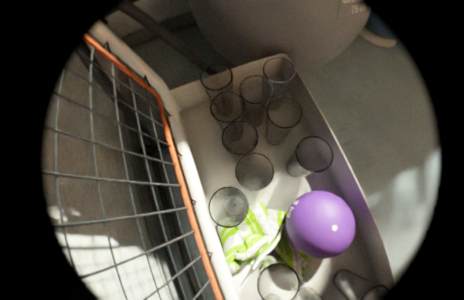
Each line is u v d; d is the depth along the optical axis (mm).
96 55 700
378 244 397
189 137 579
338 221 346
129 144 782
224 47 606
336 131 852
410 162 796
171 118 416
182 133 410
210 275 293
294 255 452
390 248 703
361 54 972
